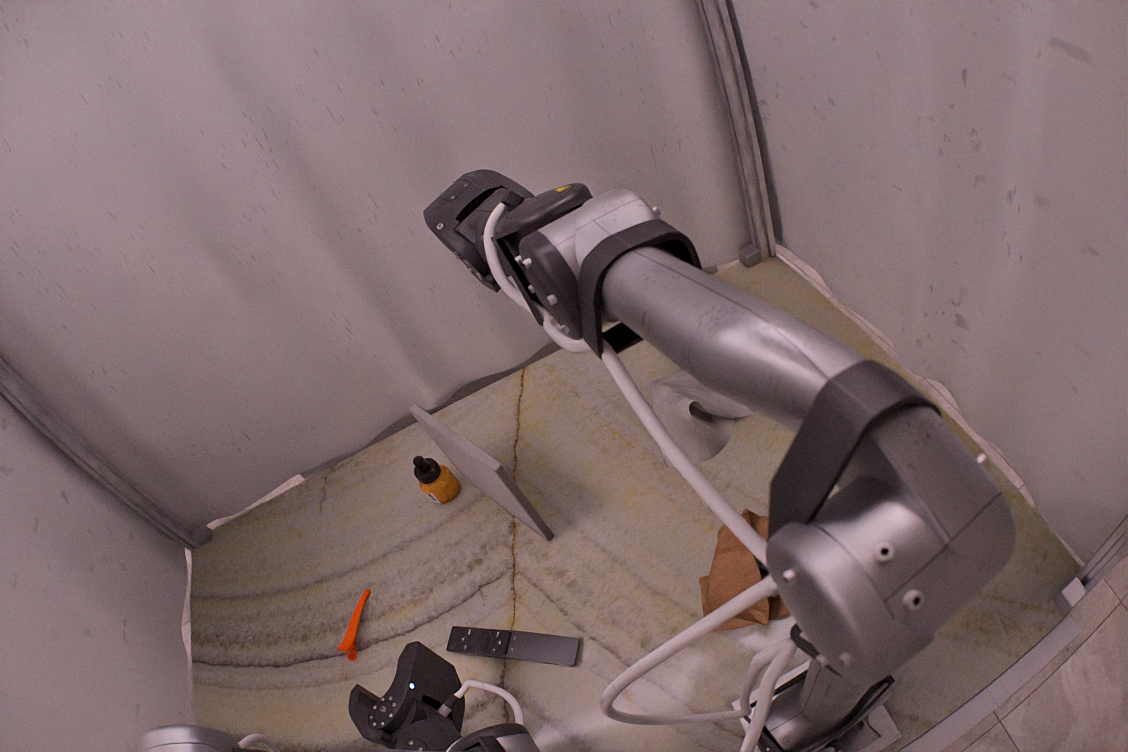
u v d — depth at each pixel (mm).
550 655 660
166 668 762
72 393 752
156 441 857
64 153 542
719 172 892
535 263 316
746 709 404
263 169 677
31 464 676
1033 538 541
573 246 312
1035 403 527
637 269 269
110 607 715
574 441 879
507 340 982
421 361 958
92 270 662
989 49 360
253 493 1006
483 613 741
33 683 489
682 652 628
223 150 645
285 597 853
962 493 158
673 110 816
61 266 633
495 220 411
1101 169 306
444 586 786
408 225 805
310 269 798
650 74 771
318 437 982
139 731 629
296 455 995
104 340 725
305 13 569
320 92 644
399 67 664
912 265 641
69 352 702
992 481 159
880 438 169
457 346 974
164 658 768
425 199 785
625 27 714
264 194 702
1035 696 894
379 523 894
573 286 311
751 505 721
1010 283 487
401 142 722
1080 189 340
